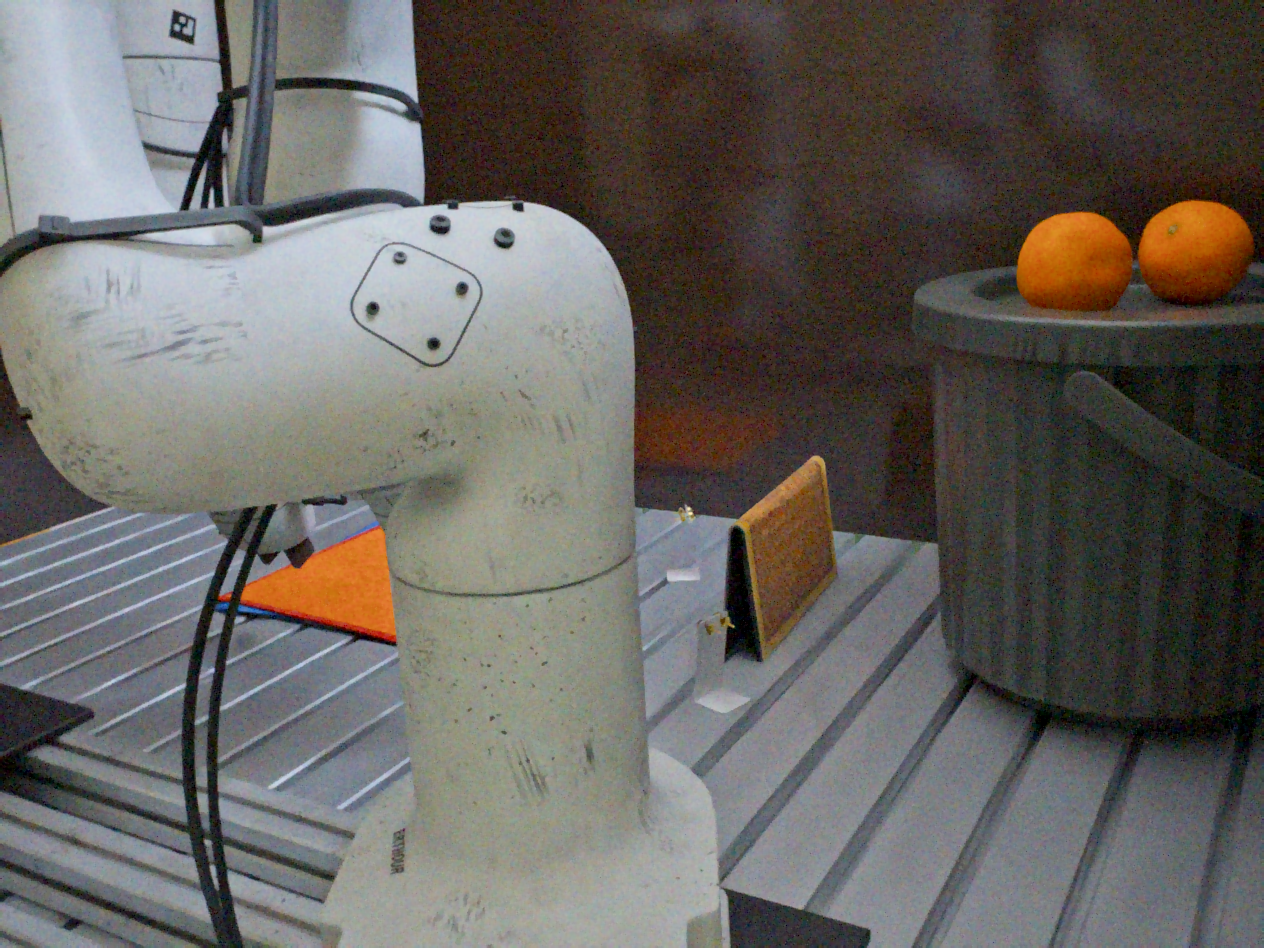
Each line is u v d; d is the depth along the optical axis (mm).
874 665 780
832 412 1004
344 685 797
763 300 1007
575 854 386
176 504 329
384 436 334
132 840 576
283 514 789
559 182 1073
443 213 352
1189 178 829
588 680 375
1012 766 662
